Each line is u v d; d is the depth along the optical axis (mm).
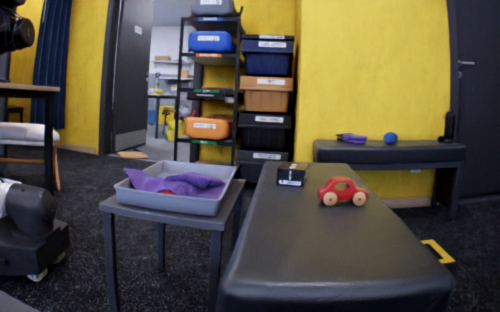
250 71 2639
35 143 2061
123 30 3946
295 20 3359
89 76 3753
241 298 372
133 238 1526
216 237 759
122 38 3931
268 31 3403
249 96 2617
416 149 1678
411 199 1969
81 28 3829
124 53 4007
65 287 960
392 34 2111
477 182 1956
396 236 499
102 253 1305
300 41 2361
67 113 3777
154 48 8610
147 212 792
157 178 980
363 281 362
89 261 1206
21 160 2127
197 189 978
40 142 2087
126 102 4110
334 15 2202
